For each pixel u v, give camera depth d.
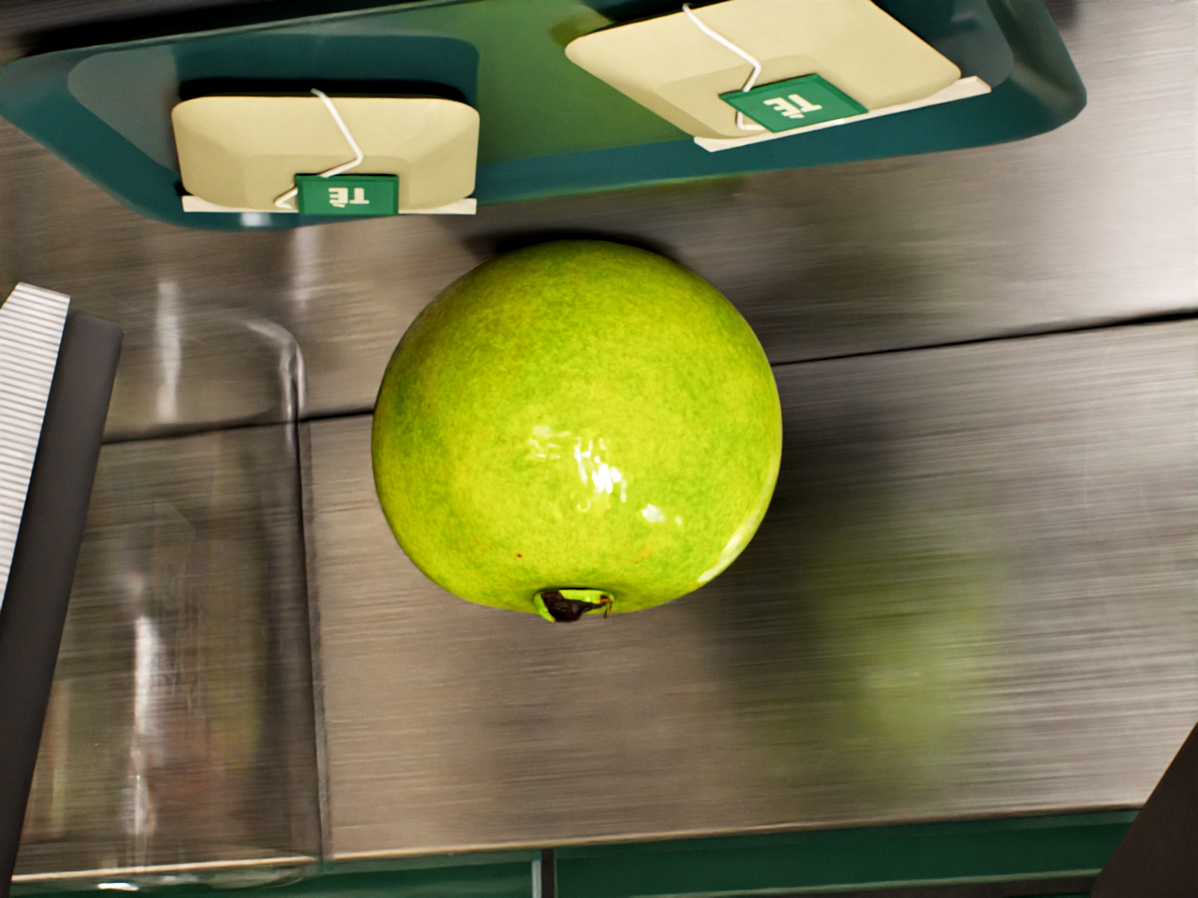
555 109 0.560
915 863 0.703
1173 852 0.118
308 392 0.731
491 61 0.539
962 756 0.675
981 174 0.601
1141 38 0.540
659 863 0.723
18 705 0.095
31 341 0.106
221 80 0.546
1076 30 0.536
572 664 0.711
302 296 0.665
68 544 0.101
